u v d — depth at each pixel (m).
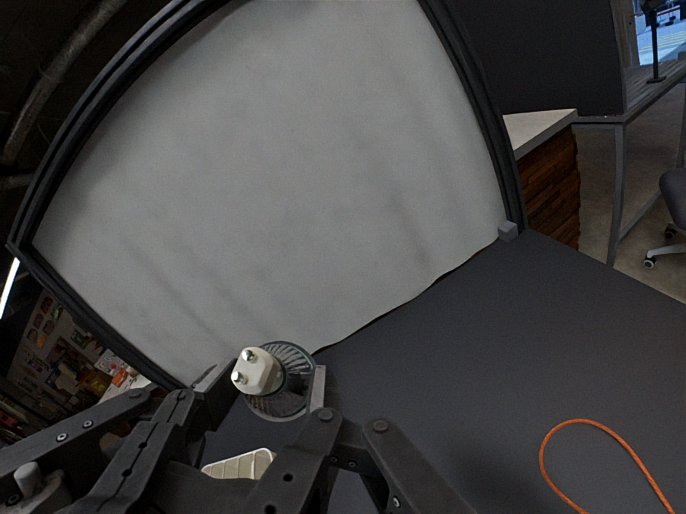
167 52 0.253
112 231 0.359
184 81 0.284
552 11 0.402
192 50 0.265
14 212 1.781
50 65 0.786
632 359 0.168
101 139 0.283
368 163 0.405
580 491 0.117
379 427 0.060
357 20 0.289
